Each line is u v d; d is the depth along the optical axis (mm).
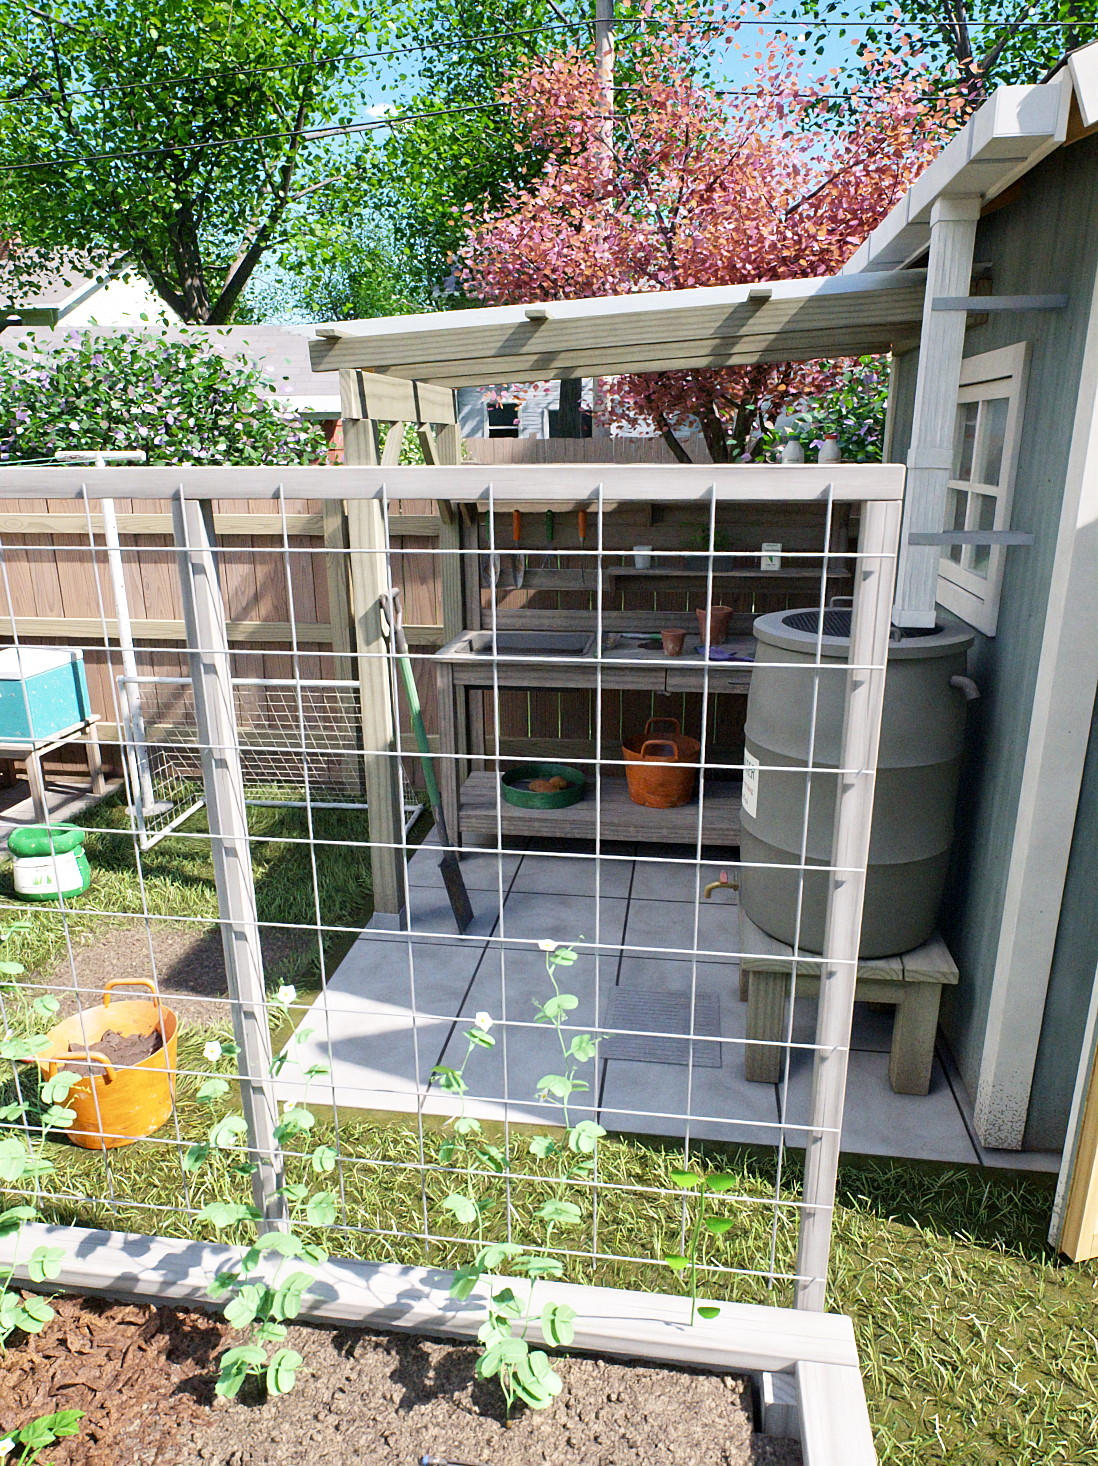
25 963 3224
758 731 2475
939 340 2104
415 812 4492
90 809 4539
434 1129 2402
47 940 3417
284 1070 2695
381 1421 1333
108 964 3318
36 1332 1481
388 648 3209
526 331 2778
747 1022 2645
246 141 15632
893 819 2334
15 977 3182
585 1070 2686
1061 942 2188
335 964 3246
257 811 4526
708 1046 2780
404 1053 2766
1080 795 2085
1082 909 2158
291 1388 1334
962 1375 1783
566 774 4289
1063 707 2017
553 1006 1191
